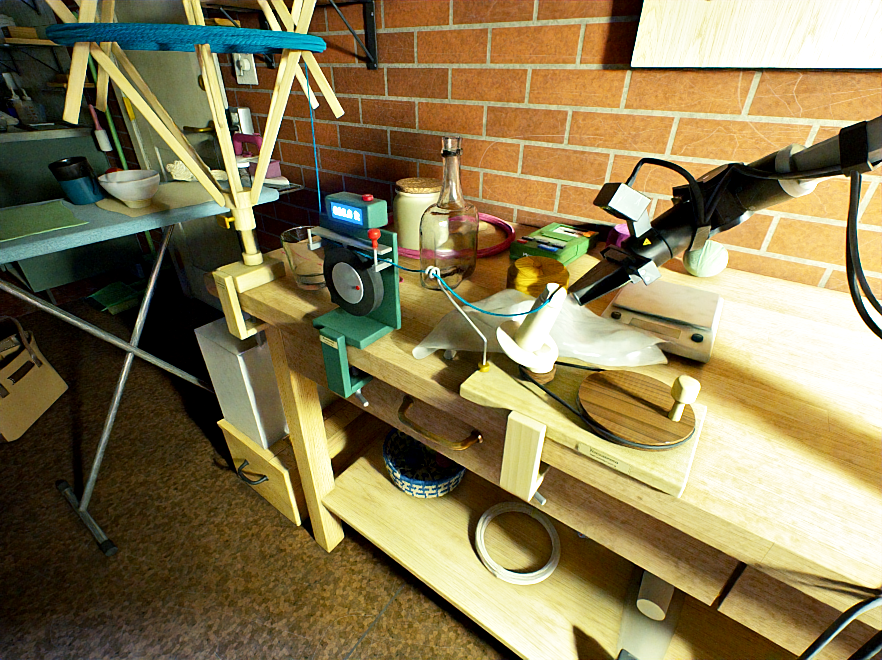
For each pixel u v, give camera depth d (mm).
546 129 944
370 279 554
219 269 732
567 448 438
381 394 710
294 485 1215
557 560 955
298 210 1595
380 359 567
